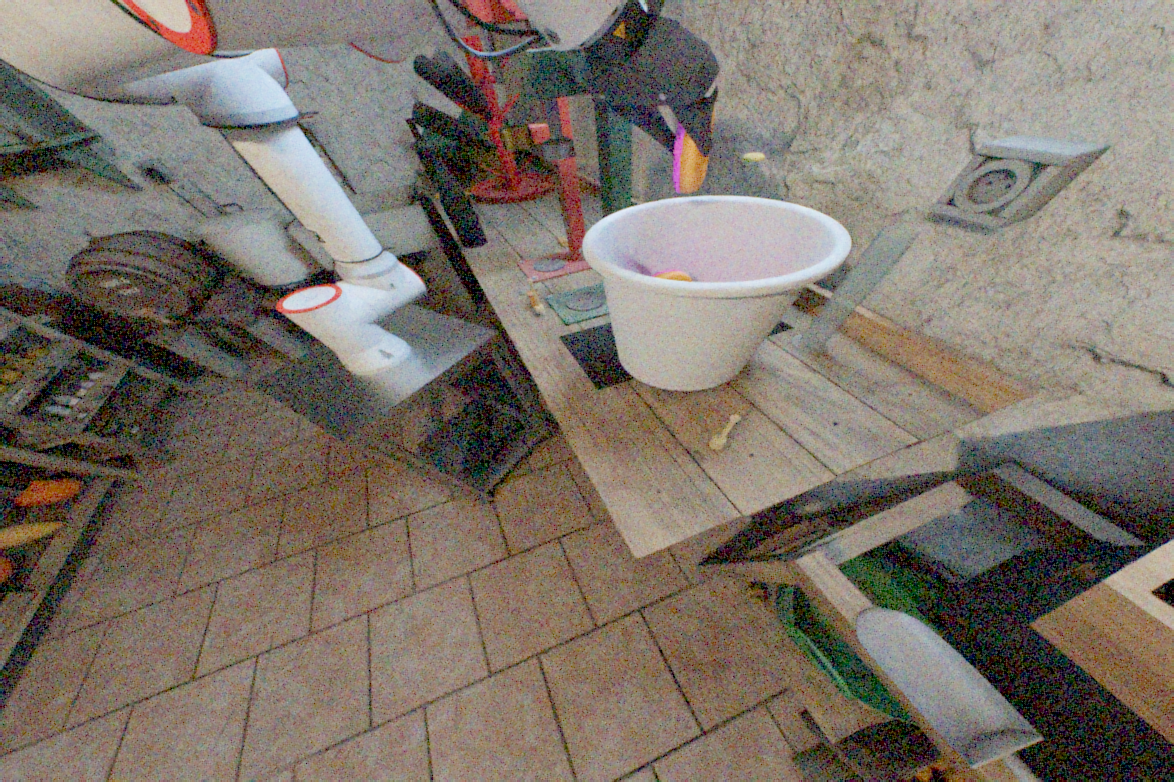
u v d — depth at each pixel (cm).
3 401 114.2
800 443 47.1
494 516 122.9
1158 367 35.2
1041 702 31.9
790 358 58.8
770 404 52.2
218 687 95.0
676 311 36.1
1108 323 36.6
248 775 82.5
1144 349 35.3
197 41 16.8
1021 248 39.8
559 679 90.0
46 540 121.4
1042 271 39.1
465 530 120.3
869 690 66.9
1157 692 20.7
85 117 127.9
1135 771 27.4
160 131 137.7
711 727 81.7
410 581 110.0
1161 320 33.6
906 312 54.4
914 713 35.0
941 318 50.2
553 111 43.6
